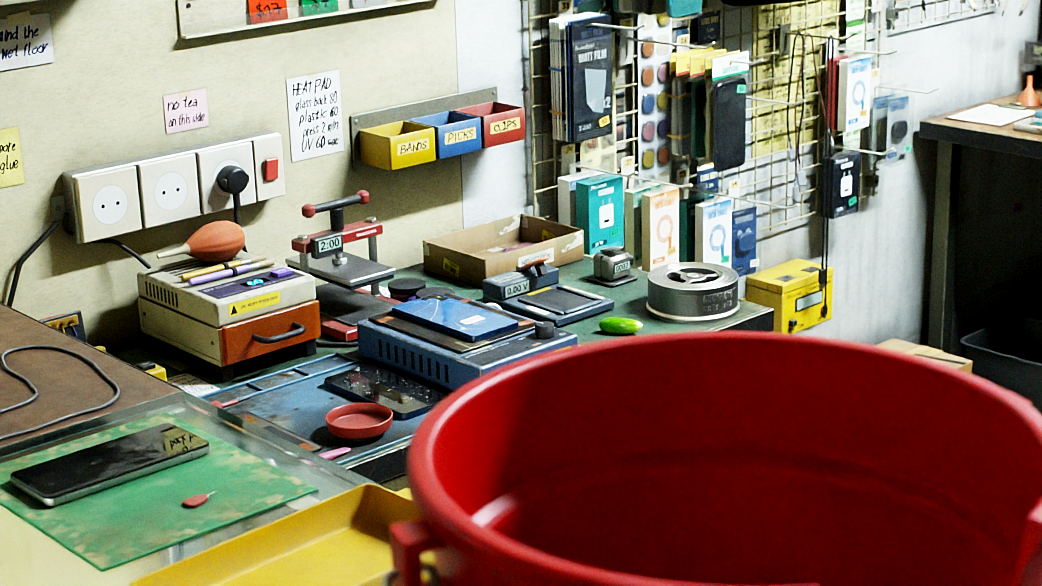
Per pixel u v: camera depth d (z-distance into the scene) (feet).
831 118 9.802
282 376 6.877
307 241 7.316
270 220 7.752
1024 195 12.224
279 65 7.612
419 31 8.118
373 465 6.109
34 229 6.957
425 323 6.901
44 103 6.872
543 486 2.924
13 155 6.823
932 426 2.828
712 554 3.057
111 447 4.804
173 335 7.042
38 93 6.846
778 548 3.032
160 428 4.928
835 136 10.432
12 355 5.669
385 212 8.205
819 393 2.960
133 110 7.156
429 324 6.882
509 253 7.959
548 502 2.922
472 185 8.555
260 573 4.113
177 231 7.426
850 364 2.918
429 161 7.997
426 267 8.196
